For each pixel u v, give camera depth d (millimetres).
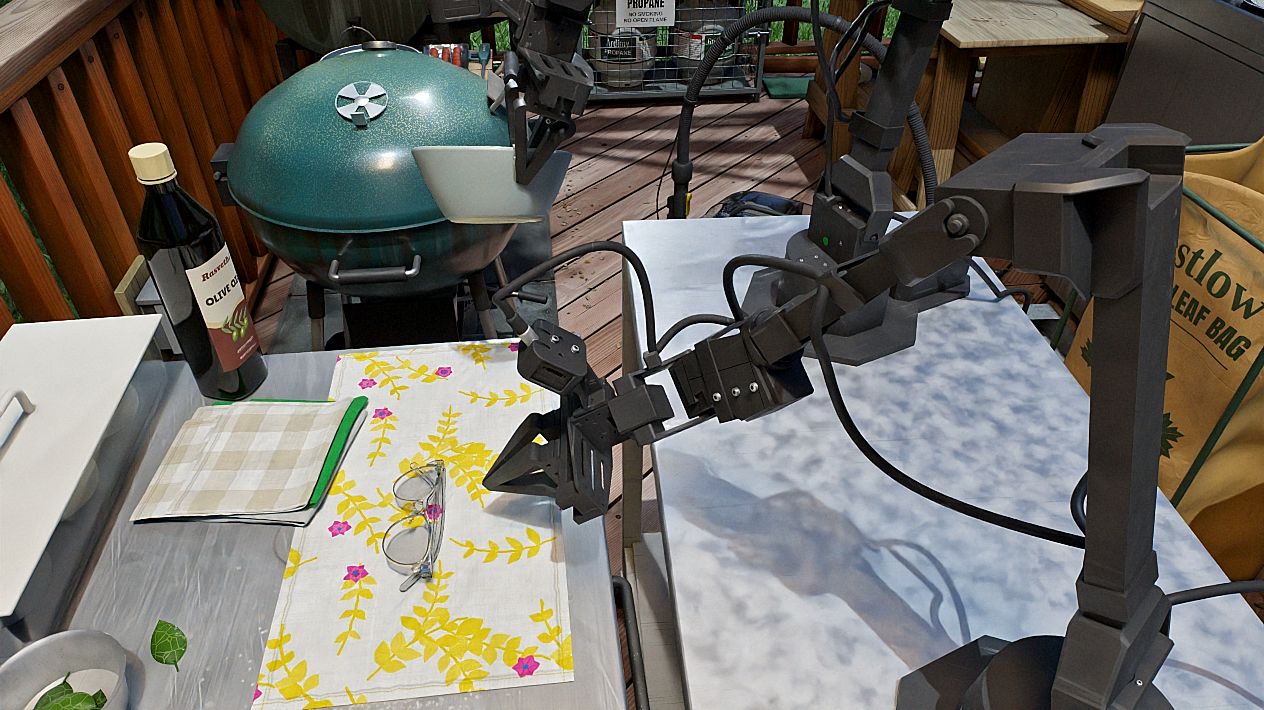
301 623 683
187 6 2168
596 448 688
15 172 1502
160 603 699
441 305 1717
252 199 1444
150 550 742
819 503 777
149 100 2021
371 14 2221
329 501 785
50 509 675
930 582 709
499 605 697
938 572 717
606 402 654
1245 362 1391
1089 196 359
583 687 642
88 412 766
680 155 2206
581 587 713
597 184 3211
